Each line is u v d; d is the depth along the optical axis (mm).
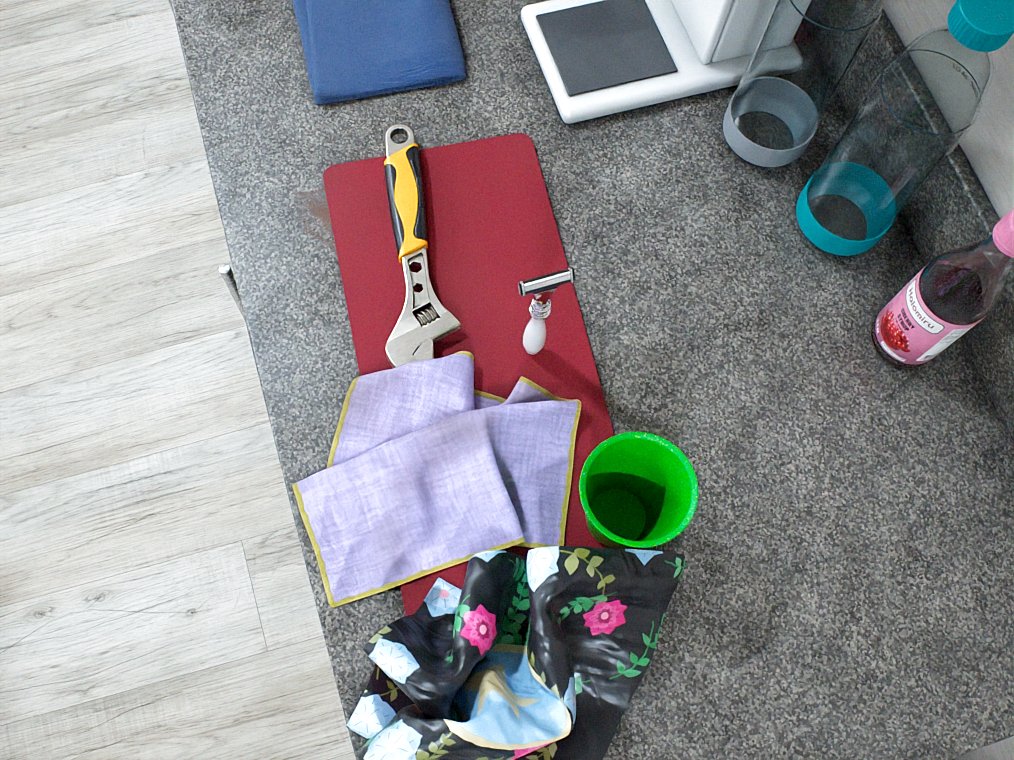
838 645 750
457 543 771
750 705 735
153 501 1711
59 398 1773
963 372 827
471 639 687
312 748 1577
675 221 873
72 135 1962
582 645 722
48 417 1761
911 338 776
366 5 940
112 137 1960
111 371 1791
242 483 1723
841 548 776
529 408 780
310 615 1648
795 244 867
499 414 775
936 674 743
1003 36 598
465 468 772
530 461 790
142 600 1654
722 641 751
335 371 823
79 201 1910
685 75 902
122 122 1972
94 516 1701
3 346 1807
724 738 727
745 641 751
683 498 695
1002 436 808
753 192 884
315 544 772
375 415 803
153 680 1610
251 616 1647
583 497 678
